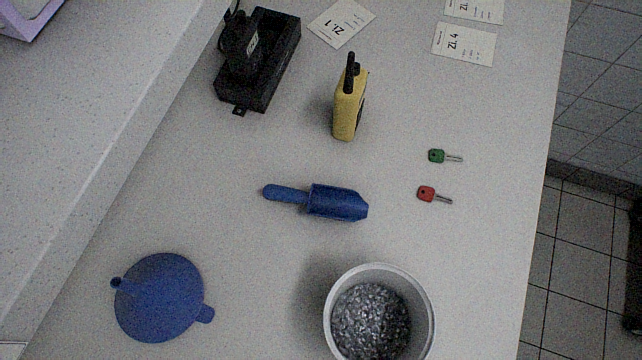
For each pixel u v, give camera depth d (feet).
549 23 2.327
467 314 1.701
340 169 1.965
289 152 2.002
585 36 3.296
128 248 1.813
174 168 1.968
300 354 1.641
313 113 2.090
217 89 2.015
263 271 1.772
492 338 1.664
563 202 5.027
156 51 0.600
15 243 0.486
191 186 1.931
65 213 0.501
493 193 1.915
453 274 1.766
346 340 1.605
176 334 1.647
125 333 1.673
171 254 1.775
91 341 1.661
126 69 0.587
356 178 1.946
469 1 2.390
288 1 2.396
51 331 1.677
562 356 4.338
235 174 1.955
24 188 0.514
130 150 0.581
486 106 2.106
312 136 2.037
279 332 1.674
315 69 2.200
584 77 3.663
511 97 2.128
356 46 2.262
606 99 3.800
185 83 2.165
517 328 1.679
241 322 1.690
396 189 1.924
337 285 1.443
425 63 2.215
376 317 1.624
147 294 1.519
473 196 1.909
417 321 1.543
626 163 4.505
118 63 0.591
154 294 1.540
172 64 0.614
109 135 0.544
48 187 0.514
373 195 1.912
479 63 2.211
